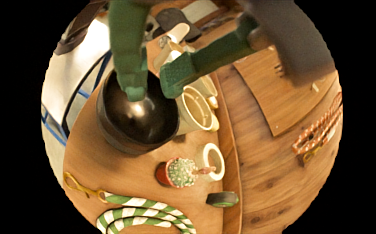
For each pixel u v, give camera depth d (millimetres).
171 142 246
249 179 286
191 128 215
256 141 351
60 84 104
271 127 317
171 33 406
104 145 126
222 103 535
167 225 103
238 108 491
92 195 58
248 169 312
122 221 58
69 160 55
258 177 269
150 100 203
